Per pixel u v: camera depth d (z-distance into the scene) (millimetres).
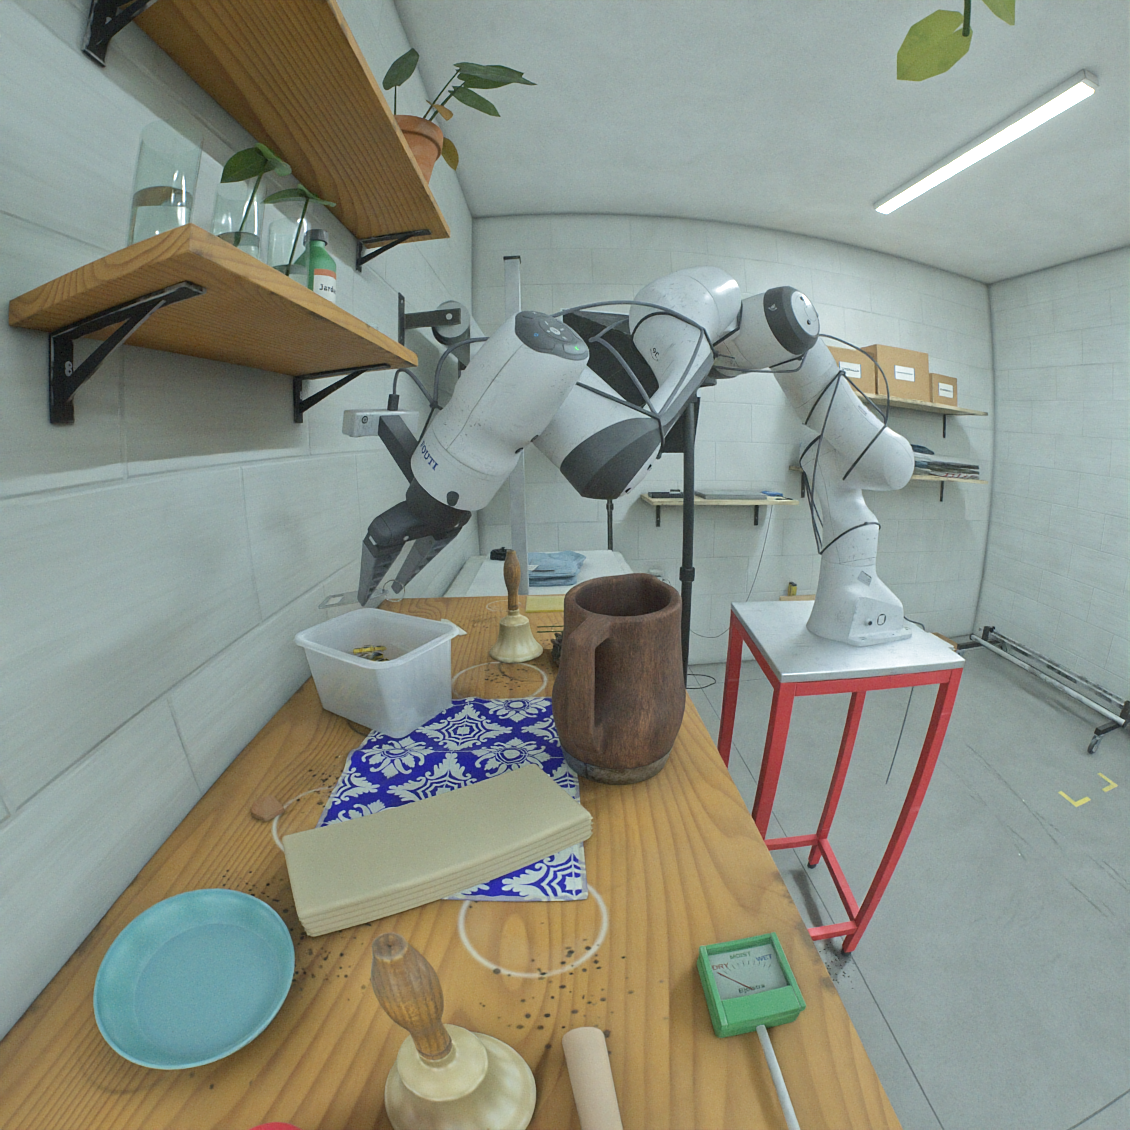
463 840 350
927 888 1079
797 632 922
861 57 832
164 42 222
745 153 1516
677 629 450
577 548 2639
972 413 2235
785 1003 203
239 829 366
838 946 974
